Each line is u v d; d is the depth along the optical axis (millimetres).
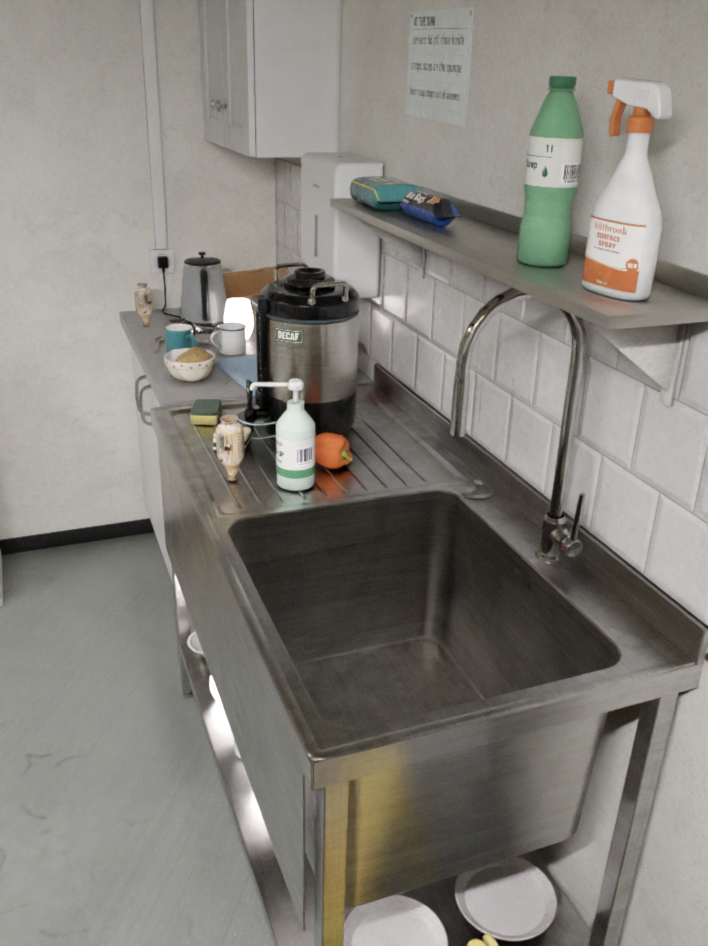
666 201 1240
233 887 1947
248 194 3016
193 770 2269
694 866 1372
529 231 1309
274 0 2209
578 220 1441
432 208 1613
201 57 2736
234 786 1960
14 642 2742
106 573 3128
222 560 1510
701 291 1180
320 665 1832
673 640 1326
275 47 2256
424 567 1862
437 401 2025
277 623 1779
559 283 1227
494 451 1799
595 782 1614
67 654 2696
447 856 1330
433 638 1925
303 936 1623
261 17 2214
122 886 1940
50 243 2848
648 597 1370
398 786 1214
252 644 1328
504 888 1721
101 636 2786
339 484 1811
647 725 1342
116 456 3235
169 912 1884
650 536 1360
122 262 2956
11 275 2845
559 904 1702
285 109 2330
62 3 2582
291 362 1934
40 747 2327
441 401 2005
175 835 2075
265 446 1986
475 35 1668
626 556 1424
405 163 2038
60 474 3185
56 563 3180
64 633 2794
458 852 1335
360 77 2221
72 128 2732
